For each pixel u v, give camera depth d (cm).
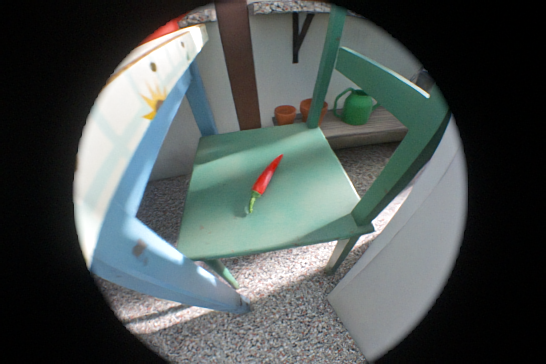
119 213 12.7
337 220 33.1
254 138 51.7
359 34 63.2
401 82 21.8
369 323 37.4
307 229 32.3
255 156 46.5
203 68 66.5
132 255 13.3
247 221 34.3
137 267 13.5
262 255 74.5
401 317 25.3
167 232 84.2
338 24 32.0
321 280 66.5
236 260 73.8
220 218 35.1
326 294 63.2
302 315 59.4
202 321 59.6
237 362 50.9
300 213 34.6
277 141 50.0
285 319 59.0
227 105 80.8
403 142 20.5
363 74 29.8
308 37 63.3
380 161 105.4
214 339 55.7
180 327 58.2
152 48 13.9
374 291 31.0
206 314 61.1
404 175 21.3
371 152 111.1
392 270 24.5
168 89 16.1
